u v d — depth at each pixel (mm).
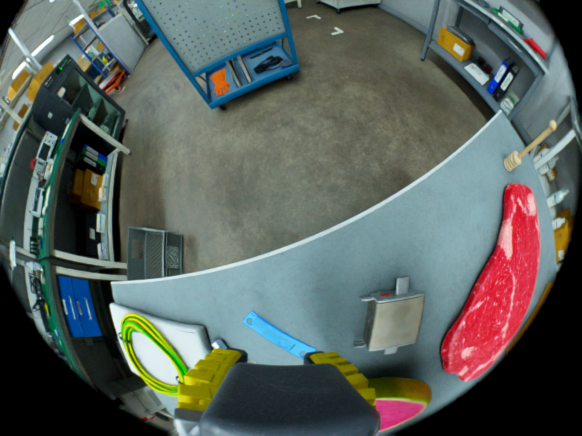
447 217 133
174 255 945
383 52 1354
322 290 137
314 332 117
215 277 160
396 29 1514
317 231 869
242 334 126
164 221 1075
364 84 1221
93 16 1589
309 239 164
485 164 137
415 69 1197
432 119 976
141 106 1870
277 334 121
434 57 1224
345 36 1561
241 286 152
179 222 1049
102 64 3792
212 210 1041
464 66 873
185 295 154
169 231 1033
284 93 1334
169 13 638
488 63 796
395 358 78
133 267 834
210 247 938
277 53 1401
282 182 1029
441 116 966
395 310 91
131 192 1270
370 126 1061
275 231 914
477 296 69
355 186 926
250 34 932
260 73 1315
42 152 620
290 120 1208
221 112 1396
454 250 115
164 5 589
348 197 910
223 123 1335
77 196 880
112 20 2027
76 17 2409
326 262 149
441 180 151
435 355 59
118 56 2295
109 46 2019
